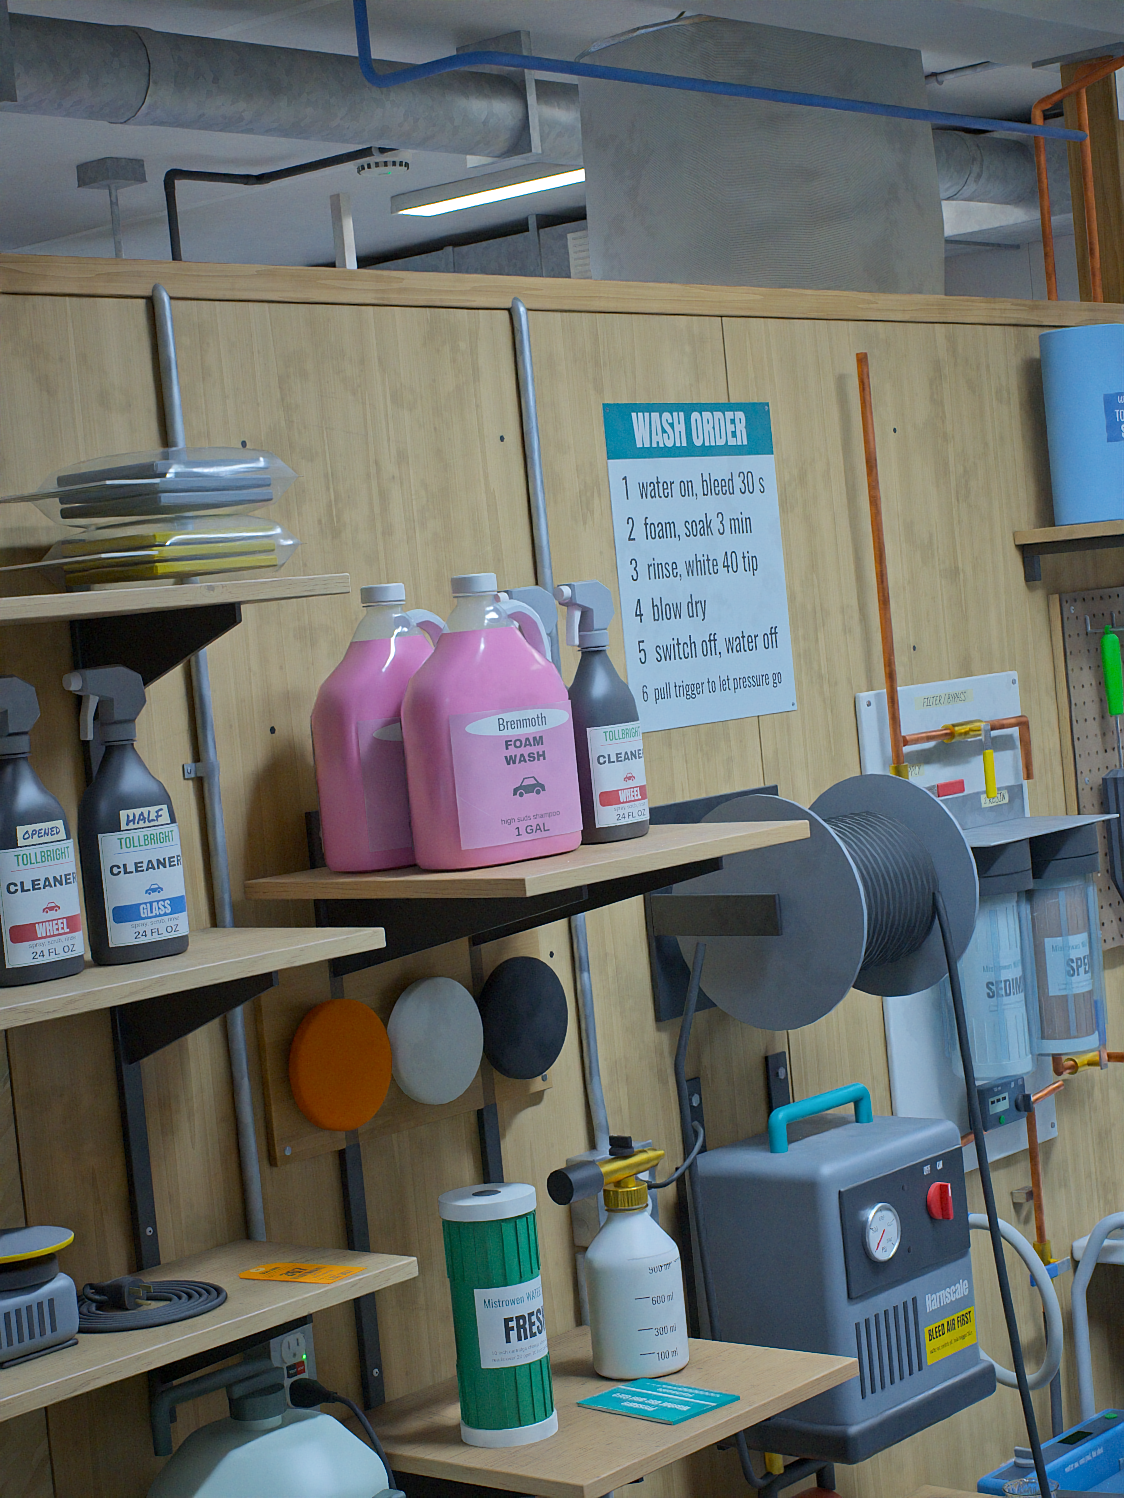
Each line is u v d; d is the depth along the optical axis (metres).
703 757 3.499
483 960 3.156
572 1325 3.267
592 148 4.453
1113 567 4.291
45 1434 2.681
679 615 3.472
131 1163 2.759
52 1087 2.705
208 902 2.866
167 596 2.494
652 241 4.335
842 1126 3.469
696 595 3.499
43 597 2.389
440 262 7.636
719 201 4.268
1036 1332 4.034
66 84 4.288
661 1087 3.410
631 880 2.984
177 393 2.837
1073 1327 4.060
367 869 2.836
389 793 2.836
